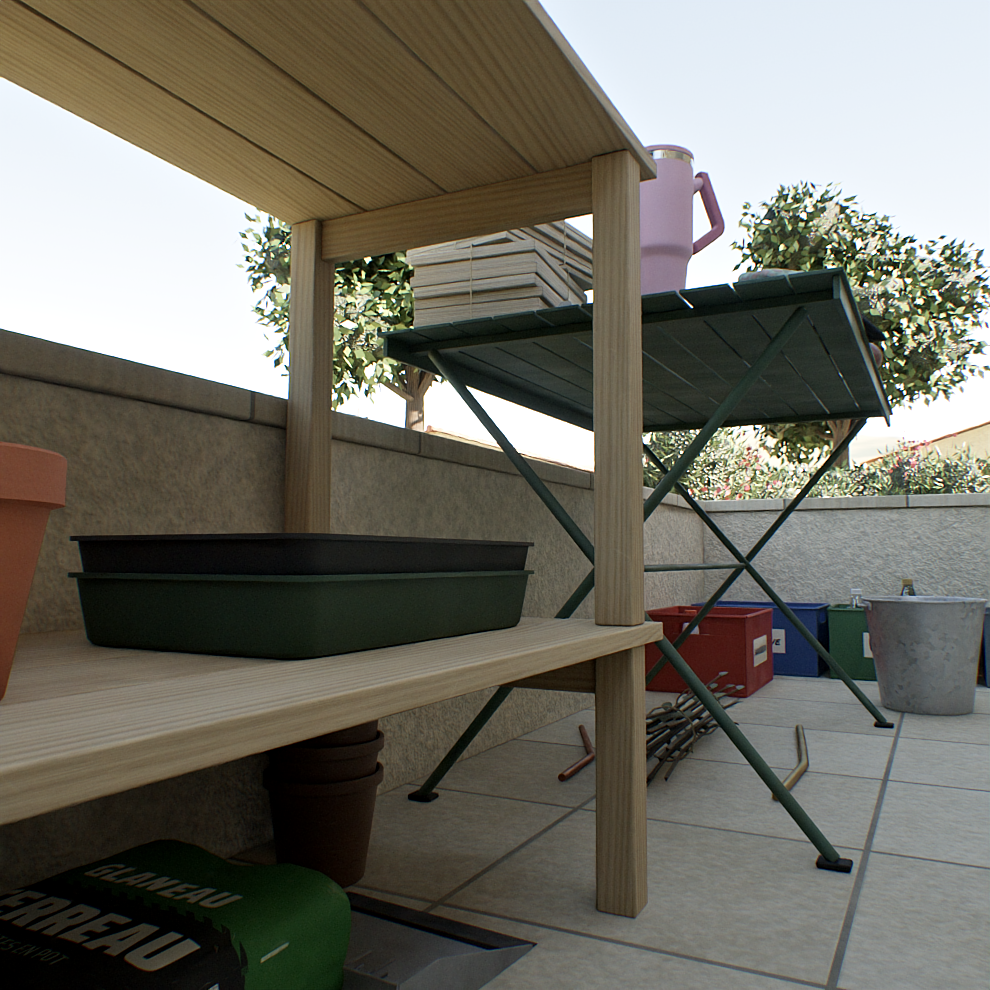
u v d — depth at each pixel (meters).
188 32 0.750
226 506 1.082
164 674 0.536
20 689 0.473
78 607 0.892
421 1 0.708
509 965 0.786
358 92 0.846
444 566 0.767
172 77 0.821
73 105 0.872
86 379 0.893
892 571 2.925
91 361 0.899
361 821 0.978
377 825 1.200
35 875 0.840
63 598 0.877
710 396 1.812
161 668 0.565
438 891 0.963
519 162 0.995
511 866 1.041
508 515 1.786
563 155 0.977
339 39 0.760
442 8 0.716
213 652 0.639
